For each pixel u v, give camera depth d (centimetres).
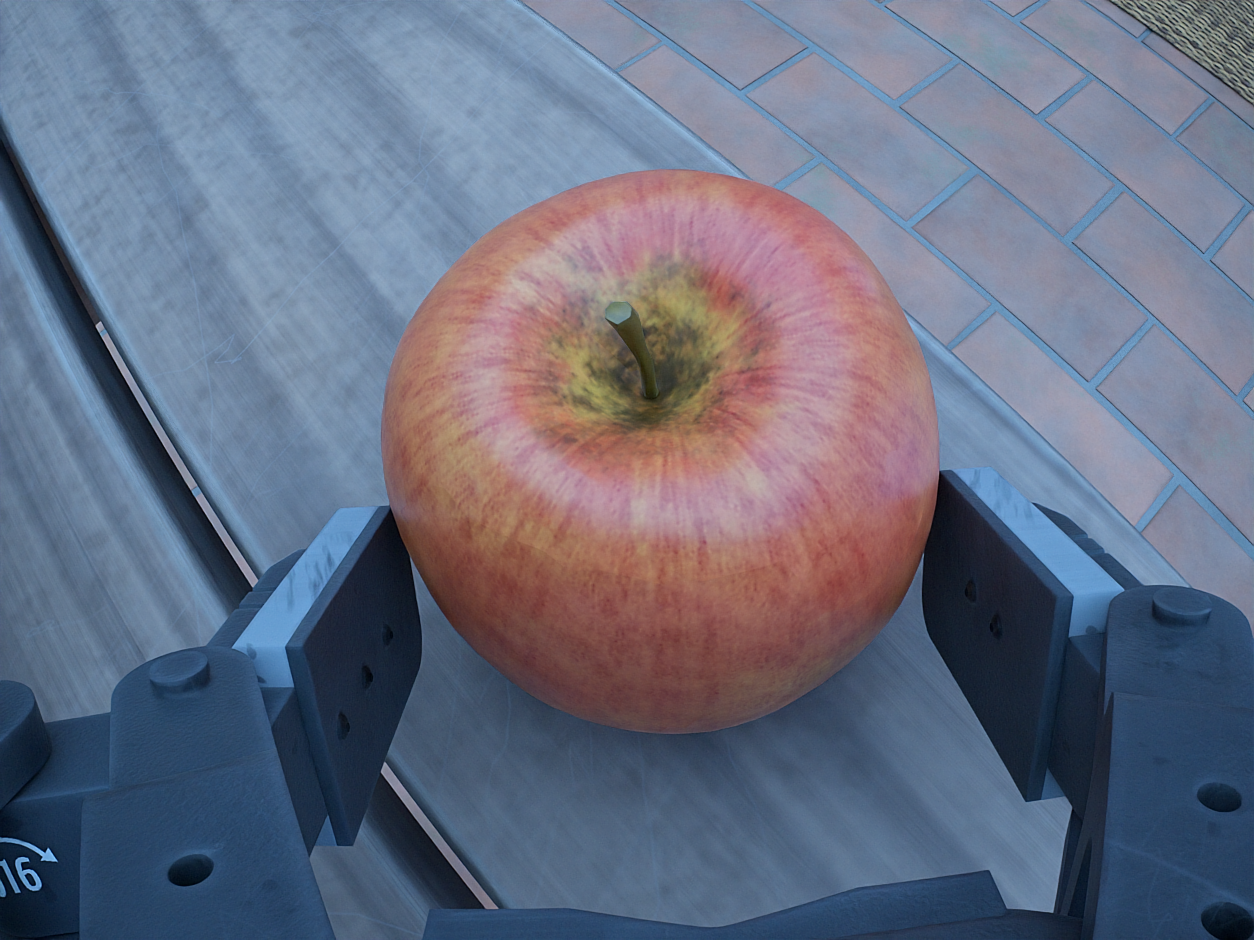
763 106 111.7
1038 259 100.7
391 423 9.1
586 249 9.0
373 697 9.3
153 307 15.8
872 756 12.1
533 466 8.0
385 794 14.0
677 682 8.7
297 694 7.6
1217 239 101.3
